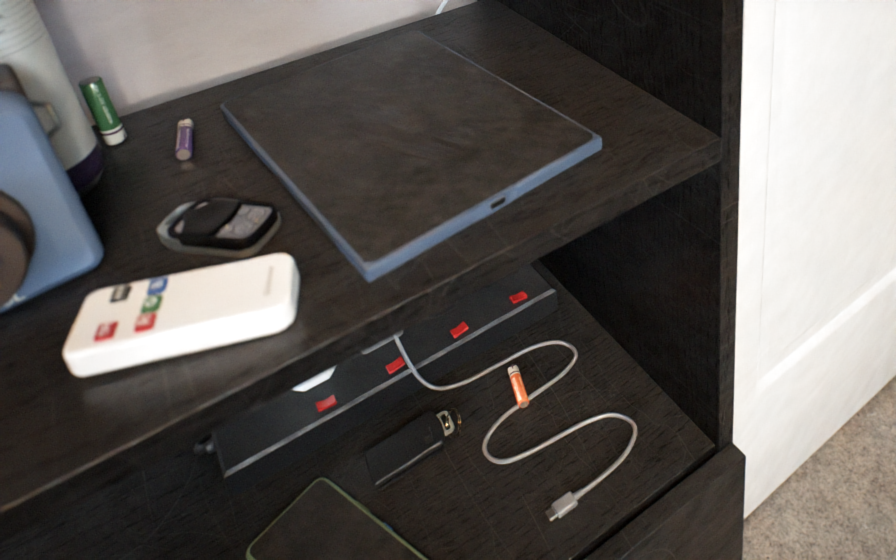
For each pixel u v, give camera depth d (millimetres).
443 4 687
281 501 625
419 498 619
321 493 617
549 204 443
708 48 472
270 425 650
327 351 364
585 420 669
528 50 620
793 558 950
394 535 584
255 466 627
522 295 763
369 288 392
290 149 495
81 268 410
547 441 653
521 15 683
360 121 520
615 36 560
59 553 598
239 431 647
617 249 677
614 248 682
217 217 431
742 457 637
